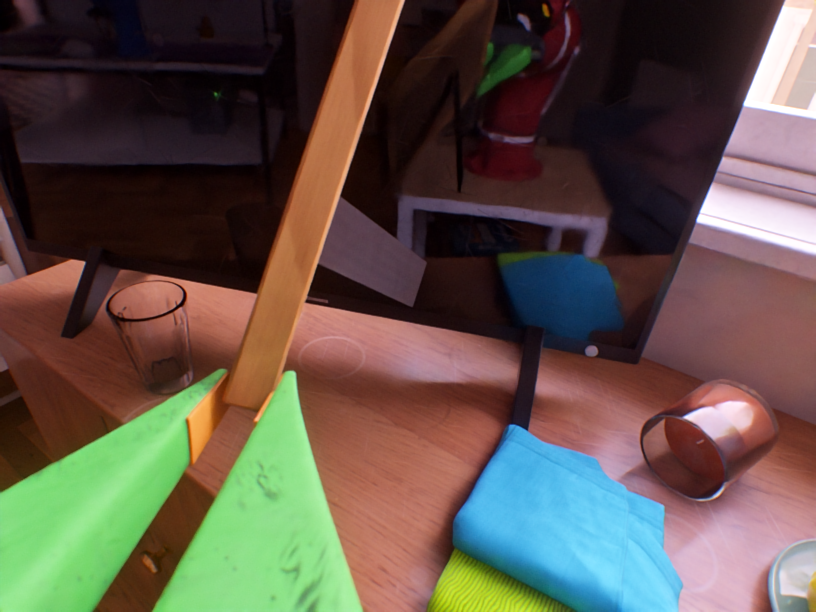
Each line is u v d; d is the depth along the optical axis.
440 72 0.406
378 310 0.550
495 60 0.392
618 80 0.381
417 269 0.374
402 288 0.359
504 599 0.343
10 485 1.293
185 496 0.483
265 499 0.114
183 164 0.503
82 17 0.444
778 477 0.474
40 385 0.617
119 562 0.116
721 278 0.547
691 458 0.467
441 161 0.445
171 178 0.515
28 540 0.097
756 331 0.551
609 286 0.475
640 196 0.424
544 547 0.354
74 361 0.538
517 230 0.465
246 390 0.172
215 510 0.110
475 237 0.478
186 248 0.561
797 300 0.515
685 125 0.388
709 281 0.555
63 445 0.702
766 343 0.551
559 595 0.336
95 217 0.565
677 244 0.440
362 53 0.178
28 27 0.459
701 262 0.551
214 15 0.419
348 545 0.391
